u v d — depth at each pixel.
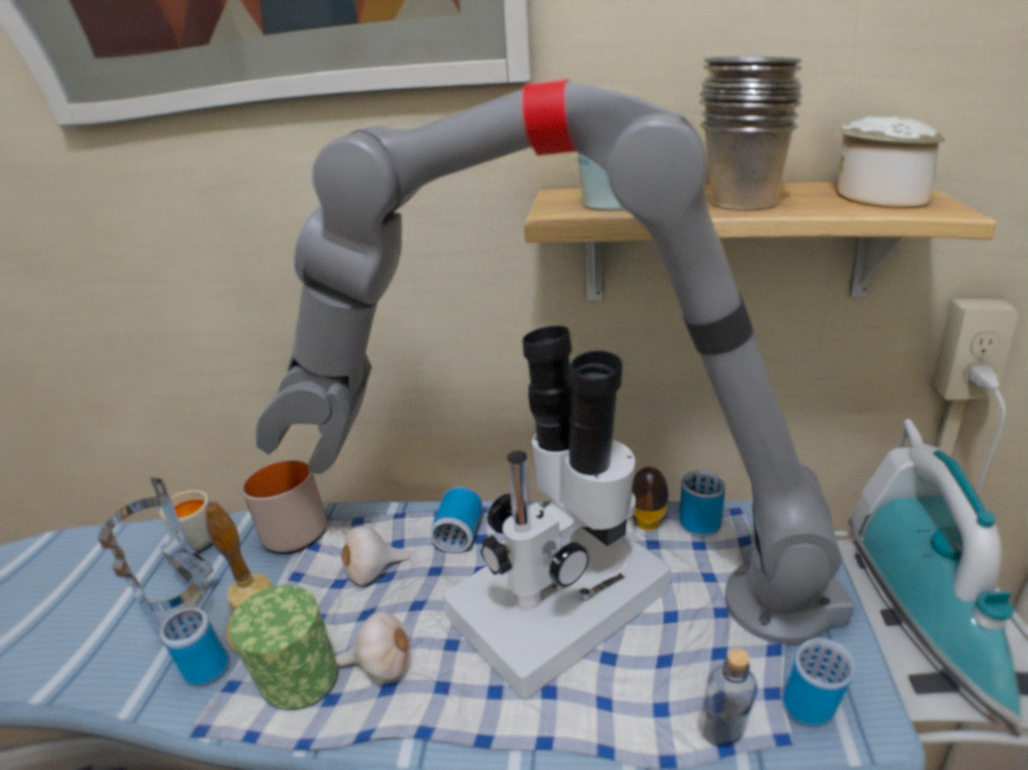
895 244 0.621
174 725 0.528
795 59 0.512
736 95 0.521
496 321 0.780
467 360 0.807
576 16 0.622
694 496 0.704
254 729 0.527
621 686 0.563
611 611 0.600
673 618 0.629
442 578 0.690
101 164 0.724
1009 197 0.659
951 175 0.656
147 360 0.847
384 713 0.546
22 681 0.580
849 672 0.503
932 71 0.610
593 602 0.610
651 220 0.451
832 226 0.546
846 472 0.839
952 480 0.594
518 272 0.748
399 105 0.673
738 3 0.603
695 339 0.508
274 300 0.790
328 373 0.581
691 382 0.796
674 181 0.433
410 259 0.751
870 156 0.556
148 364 0.850
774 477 0.544
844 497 0.857
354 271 0.513
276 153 0.707
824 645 0.524
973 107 0.622
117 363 0.854
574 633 0.579
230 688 0.565
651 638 0.609
